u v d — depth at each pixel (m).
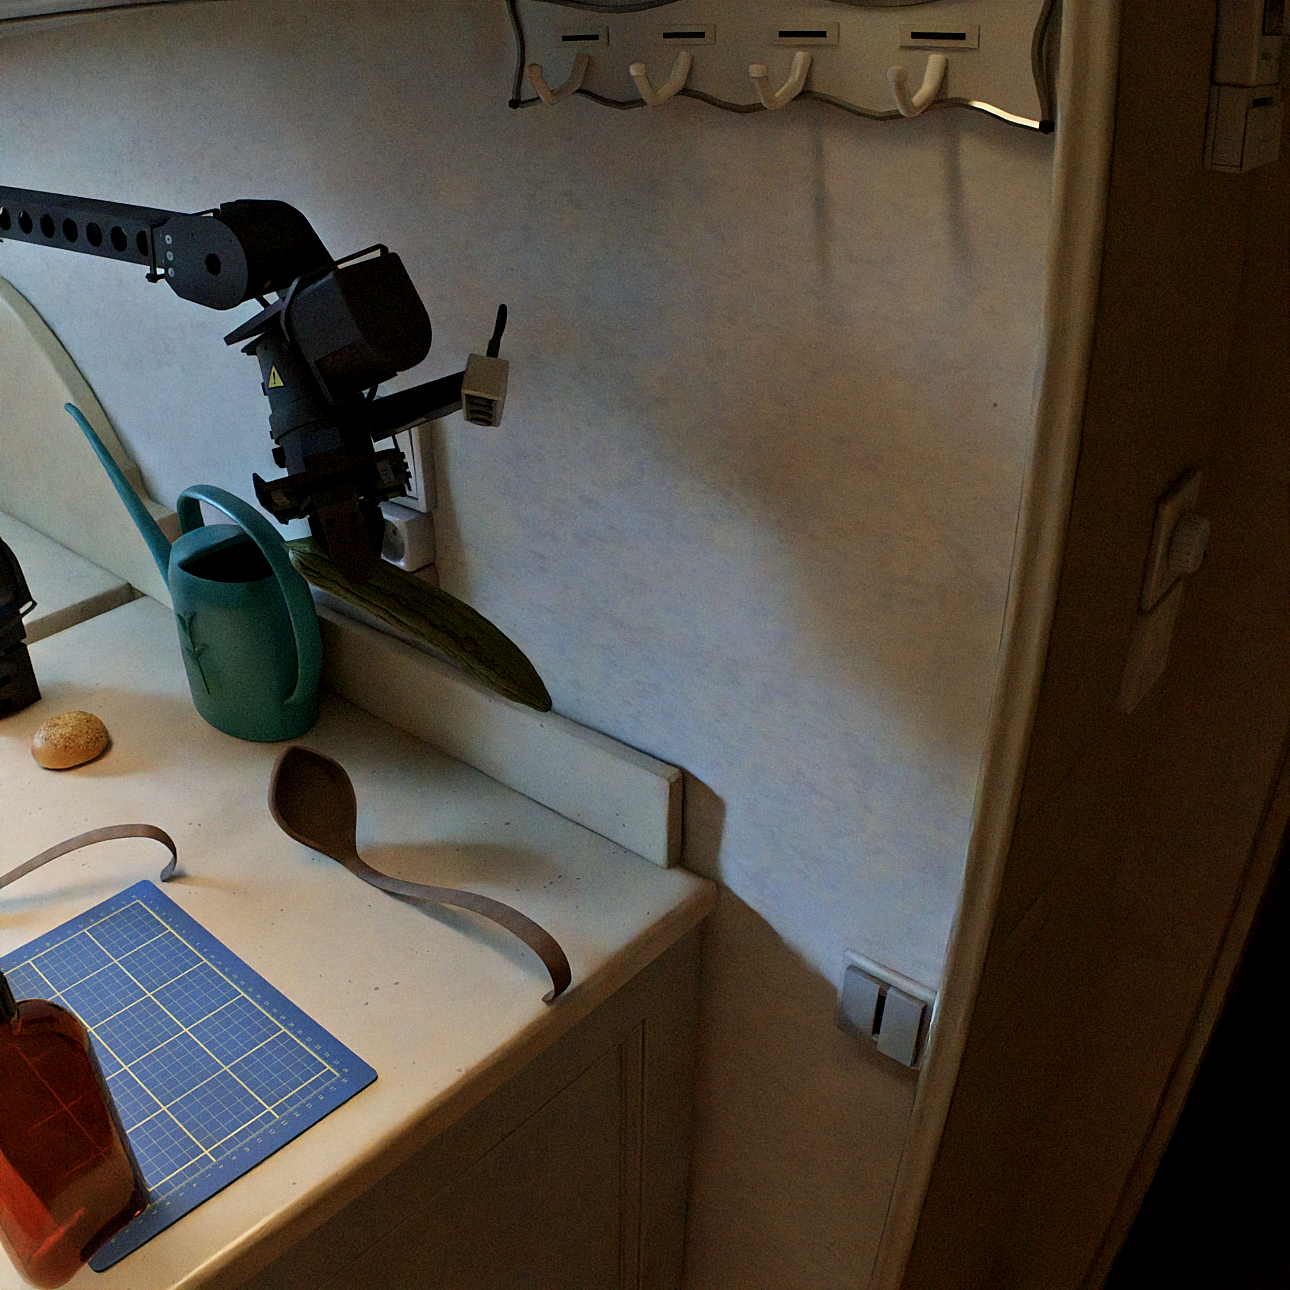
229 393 1.188
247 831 1.018
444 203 0.868
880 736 0.760
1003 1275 1.296
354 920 0.909
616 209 0.757
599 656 0.932
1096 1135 1.127
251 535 1.047
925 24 0.557
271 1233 0.668
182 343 1.220
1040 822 0.747
